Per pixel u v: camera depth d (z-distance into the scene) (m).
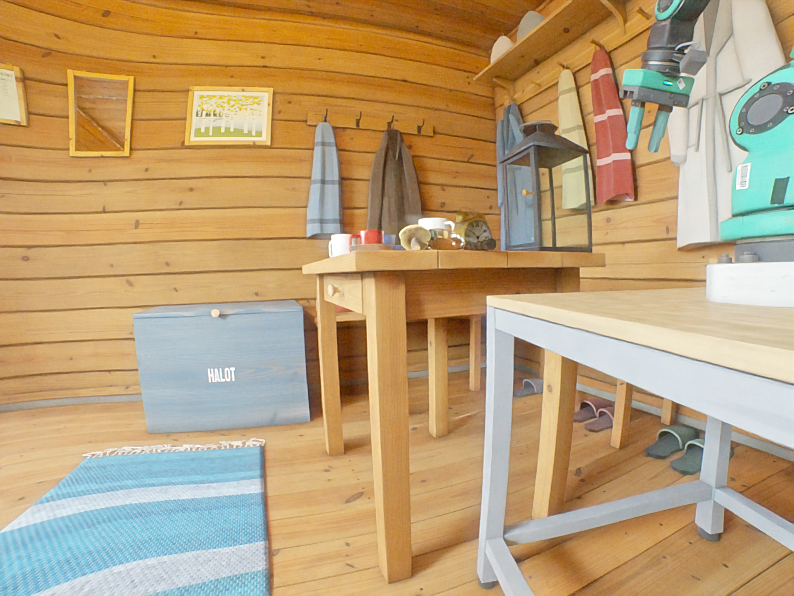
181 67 1.649
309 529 0.807
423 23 2.008
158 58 1.602
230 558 0.670
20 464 1.001
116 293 1.605
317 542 0.758
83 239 1.530
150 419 1.283
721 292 0.353
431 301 0.651
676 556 0.628
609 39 1.406
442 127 2.205
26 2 1.407
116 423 1.347
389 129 2.007
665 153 1.262
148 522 0.756
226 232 1.801
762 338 0.166
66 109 1.467
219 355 1.384
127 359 1.633
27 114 1.413
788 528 0.540
